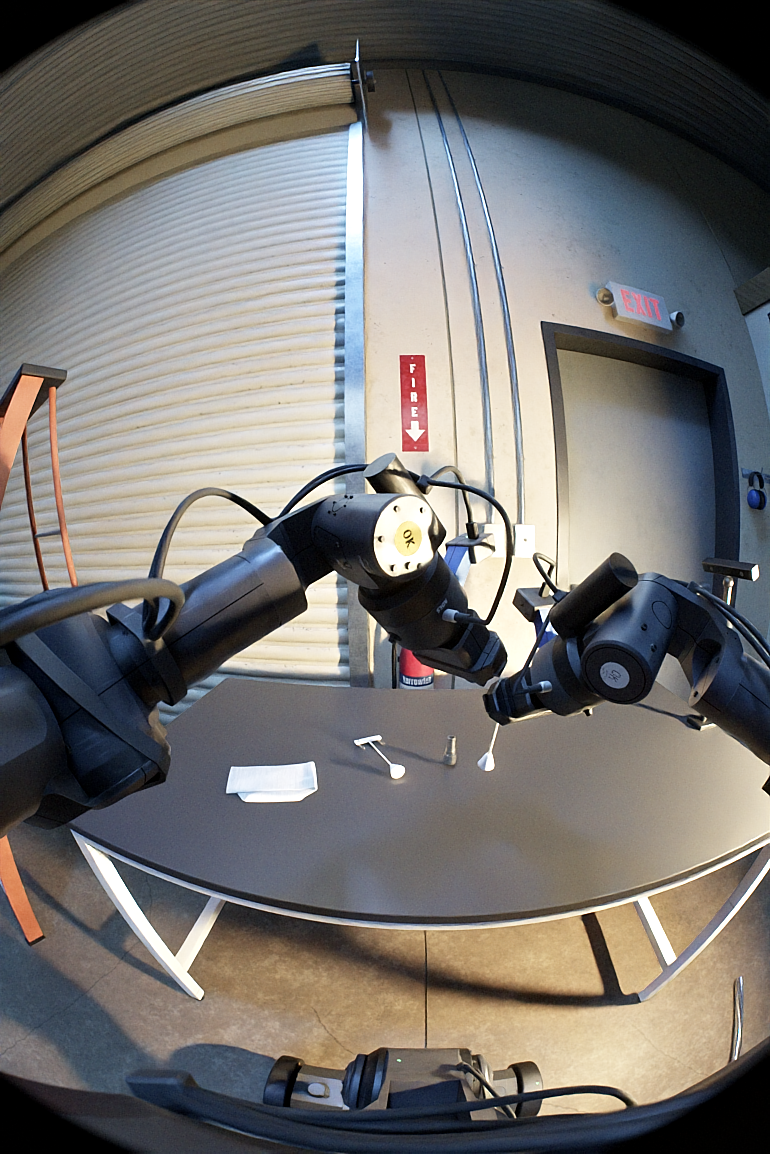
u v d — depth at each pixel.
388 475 0.312
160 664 0.208
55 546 1.484
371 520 0.260
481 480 1.350
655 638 0.233
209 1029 0.412
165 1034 0.344
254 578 0.252
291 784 0.600
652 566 1.450
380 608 0.330
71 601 0.076
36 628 0.070
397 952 0.779
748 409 1.152
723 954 0.344
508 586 1.390
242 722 0.830
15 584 1.557
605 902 0.298
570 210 1.108
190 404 1.349
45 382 0.728
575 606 0.307
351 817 0.523
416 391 1.325
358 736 0.785
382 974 0.693
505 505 1.354
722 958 0.331
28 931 0.451
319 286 1.241
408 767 0.663
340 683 1.438
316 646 1.427
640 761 0.566
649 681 0.222
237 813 0.514
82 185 1.005
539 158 1.049
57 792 0.129
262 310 1.275
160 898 0.887
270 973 0.670
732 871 0.662
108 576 1.469
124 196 1.192
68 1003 0.292
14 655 0.149
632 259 1.117
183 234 1.231
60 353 1.365
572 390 1.388
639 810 0.436
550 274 1.193
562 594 0.346
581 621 0.309
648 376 1.331
